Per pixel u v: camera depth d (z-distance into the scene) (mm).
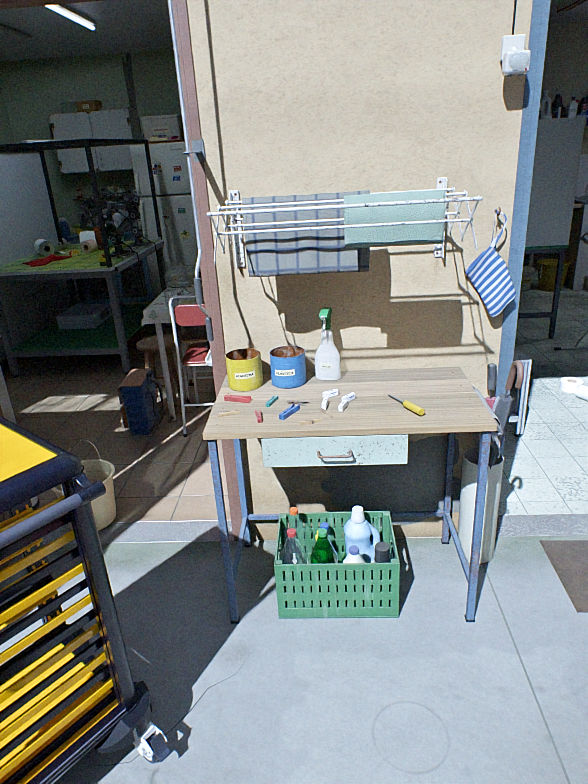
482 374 2145
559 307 5477
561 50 5698
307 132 1843
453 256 1974
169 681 1867
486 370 2138
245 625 2066
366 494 2381
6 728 1322
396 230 1595
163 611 2153
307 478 2368
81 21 3970
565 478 2804
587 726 1641
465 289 2019
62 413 3899
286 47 1751
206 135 1861
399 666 1865
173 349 5024
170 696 1815
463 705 1724
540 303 5643
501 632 1966
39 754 1423
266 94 1805
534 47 1711
